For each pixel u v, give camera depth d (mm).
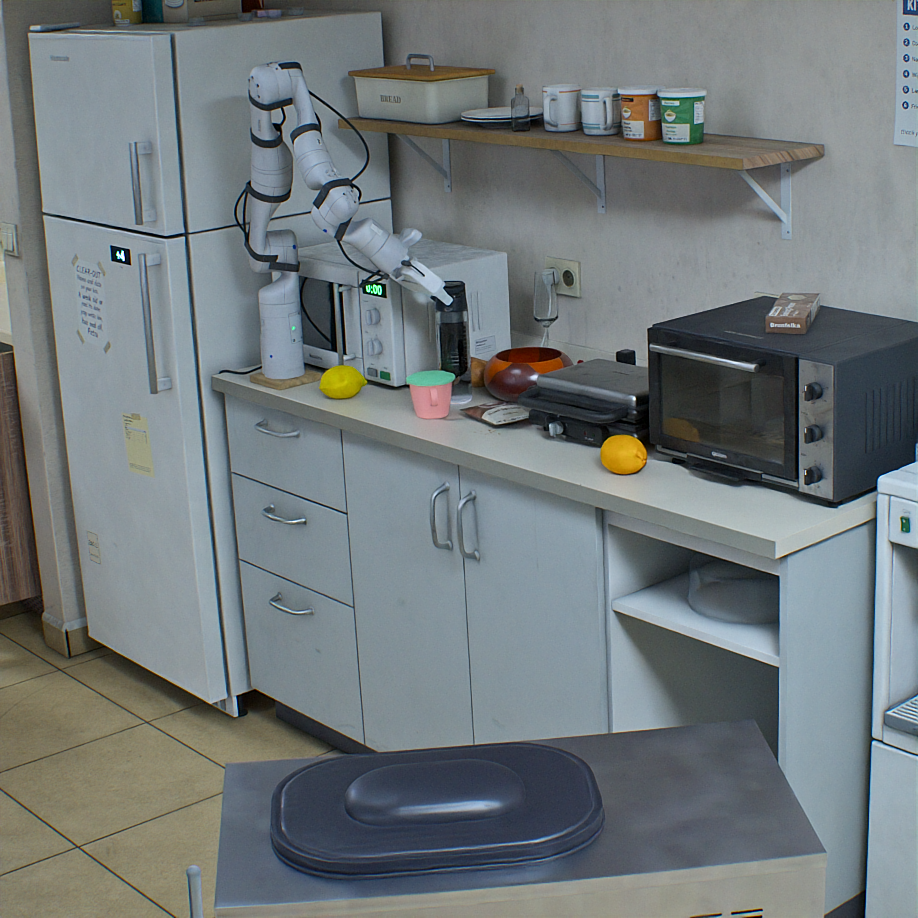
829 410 3091
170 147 4088
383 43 4516
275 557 4220
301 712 4275
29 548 4934
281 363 4096
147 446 4368
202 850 3837
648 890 2195
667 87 3837
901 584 3169
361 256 4191
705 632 3241
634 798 2381
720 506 3190
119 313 4347
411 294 3997
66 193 4439
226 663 4423
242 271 4275
